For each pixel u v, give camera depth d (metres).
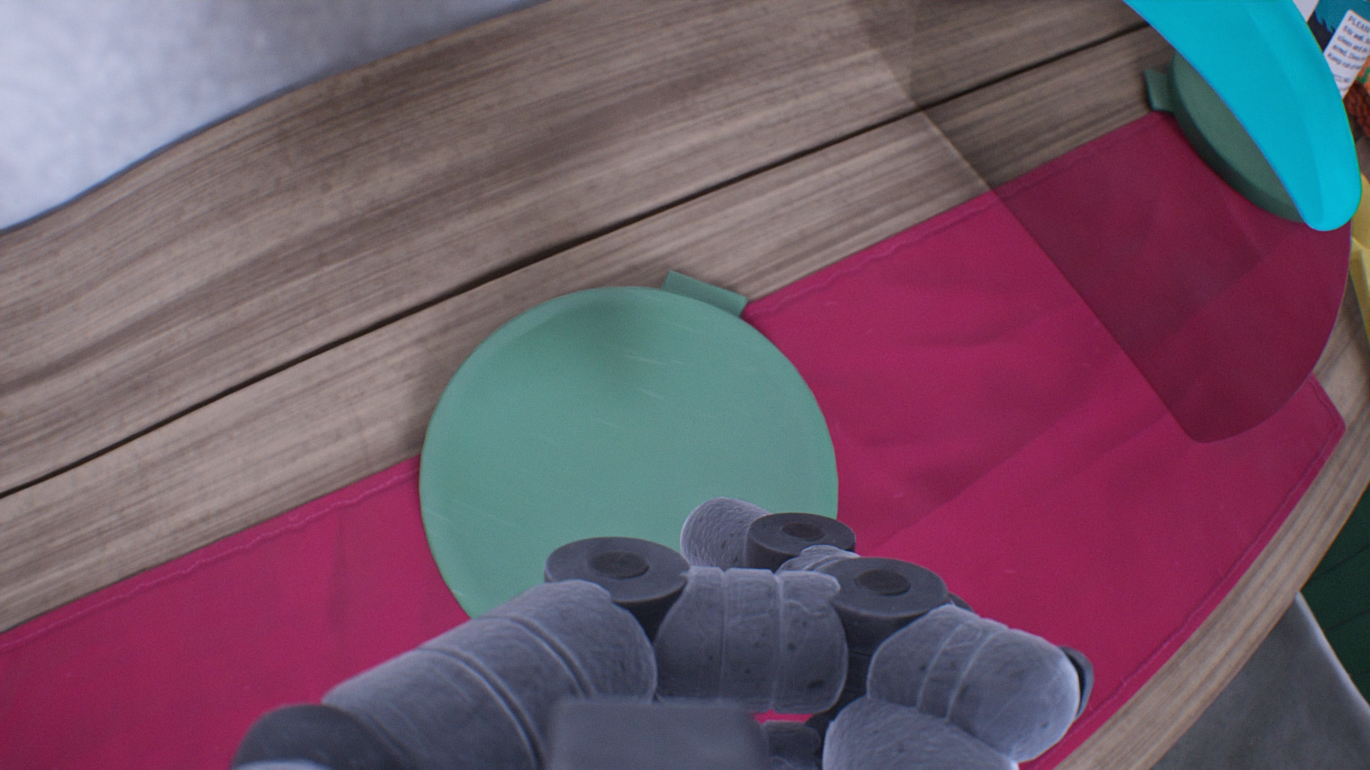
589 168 0.338
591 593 0.107
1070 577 0.261
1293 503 0.285
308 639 0.210
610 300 0.286
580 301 0.284
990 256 0.340
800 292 0.316
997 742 0.094
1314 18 0.306
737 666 0.109
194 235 0.289
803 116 0.372
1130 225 0.292
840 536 0.172
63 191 0.287
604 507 0.245
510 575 0.227
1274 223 0.231
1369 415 0.318
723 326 0.287
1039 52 0.302
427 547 0.238
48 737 0.172
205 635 0.199
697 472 0.256
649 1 0.407
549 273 0.306
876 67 0.400
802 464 0.262
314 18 0.335
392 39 0.373
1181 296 0.280
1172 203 0.270
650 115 0.360
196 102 0.319
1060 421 0.296
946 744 0.093
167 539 0.215
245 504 0.232
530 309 0.280
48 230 0.273
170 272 0.276
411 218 0.311
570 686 0.090
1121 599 0.257
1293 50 0.195
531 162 0.335
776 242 0.329
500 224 0.315
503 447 0.251
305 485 0.242
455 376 0.261
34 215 0.282
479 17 0.396
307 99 0.340
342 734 0.064
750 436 0.266
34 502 0.207
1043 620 0.251
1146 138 0.271
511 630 0.093
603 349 0.277
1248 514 0.281
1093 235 0.312
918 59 0.370
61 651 0.183
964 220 0.349
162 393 0.246
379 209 0.311
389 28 0.367
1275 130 0.208
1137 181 0.282
